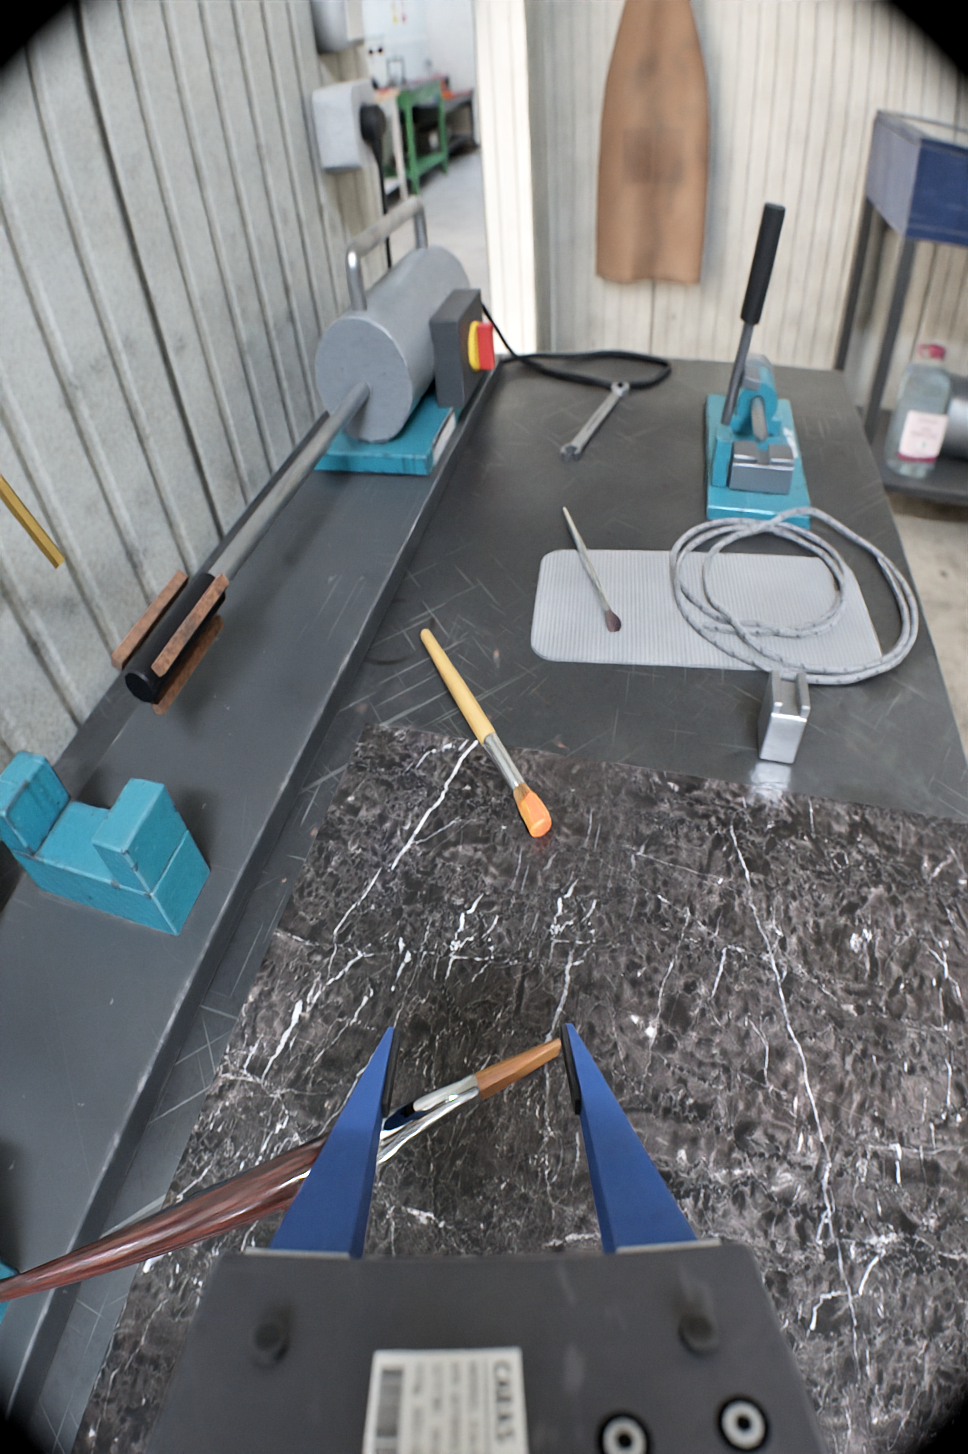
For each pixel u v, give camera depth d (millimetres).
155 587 619
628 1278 104
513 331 2208
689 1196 284
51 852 367
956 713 1605
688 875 384
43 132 416
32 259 435
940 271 1973
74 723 538
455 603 570
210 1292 101
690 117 1882
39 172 422
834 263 2075
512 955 364
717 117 1920
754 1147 293
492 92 1781
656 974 350
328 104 720
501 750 441
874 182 1767
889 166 1620
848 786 413
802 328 2234
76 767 491
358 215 916
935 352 1764
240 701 487
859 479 640
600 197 2129
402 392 641
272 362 762
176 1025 342
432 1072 330
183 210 580
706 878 382
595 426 739
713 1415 82
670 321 2357
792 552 572
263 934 389
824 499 621
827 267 2089
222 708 485
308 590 567
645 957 356
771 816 404
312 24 725
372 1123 169
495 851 407
